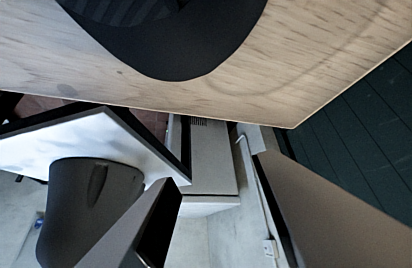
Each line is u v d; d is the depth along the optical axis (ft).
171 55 0.345
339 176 2.551
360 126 2.349
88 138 0.973
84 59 0.367
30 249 5.072
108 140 0.999
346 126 2.525
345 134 2.528
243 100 0.494
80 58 0.364
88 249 1.039
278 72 0.410
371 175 2.175
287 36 0.335
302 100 0.500
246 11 0.280
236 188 3.947
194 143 4.336
